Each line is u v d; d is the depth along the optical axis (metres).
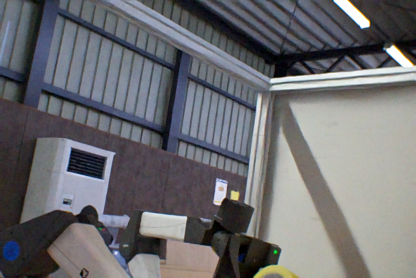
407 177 1.373
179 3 6.221
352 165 1.486
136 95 5.708
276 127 1.685
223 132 6.815
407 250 1.330
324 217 1.501
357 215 1.443
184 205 6.005
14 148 4.429
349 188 1.476
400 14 5.808
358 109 1.515
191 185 6.100
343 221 1.464
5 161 4.366
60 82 4.962
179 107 5.986
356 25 6.332
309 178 1.557
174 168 5.890
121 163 5.309
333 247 1.464
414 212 1.342
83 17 5.173
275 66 7.480
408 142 1.394
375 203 1.414
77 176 4.442
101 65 5.332
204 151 6.523
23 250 0.722
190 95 6.343
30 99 4.564
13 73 4.545
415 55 6.207
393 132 1.428
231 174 6.675
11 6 4.596
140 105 5.727
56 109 4.925
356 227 1.436
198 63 6.490
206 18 6.337
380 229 1.387
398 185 1.384
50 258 0.762
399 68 1.411
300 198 1.559
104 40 5.366
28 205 4.422
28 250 0.719
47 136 4.670
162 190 5.742
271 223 1.610
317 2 5.767
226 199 1.133
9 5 4.582
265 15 6.387
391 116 1.443
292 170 1.601
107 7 1.224
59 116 4.767
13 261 0.724
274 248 1.022
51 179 4.307
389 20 6.051
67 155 4.370
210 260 5.154
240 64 1.560
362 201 1.442
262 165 1.648
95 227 0.782
